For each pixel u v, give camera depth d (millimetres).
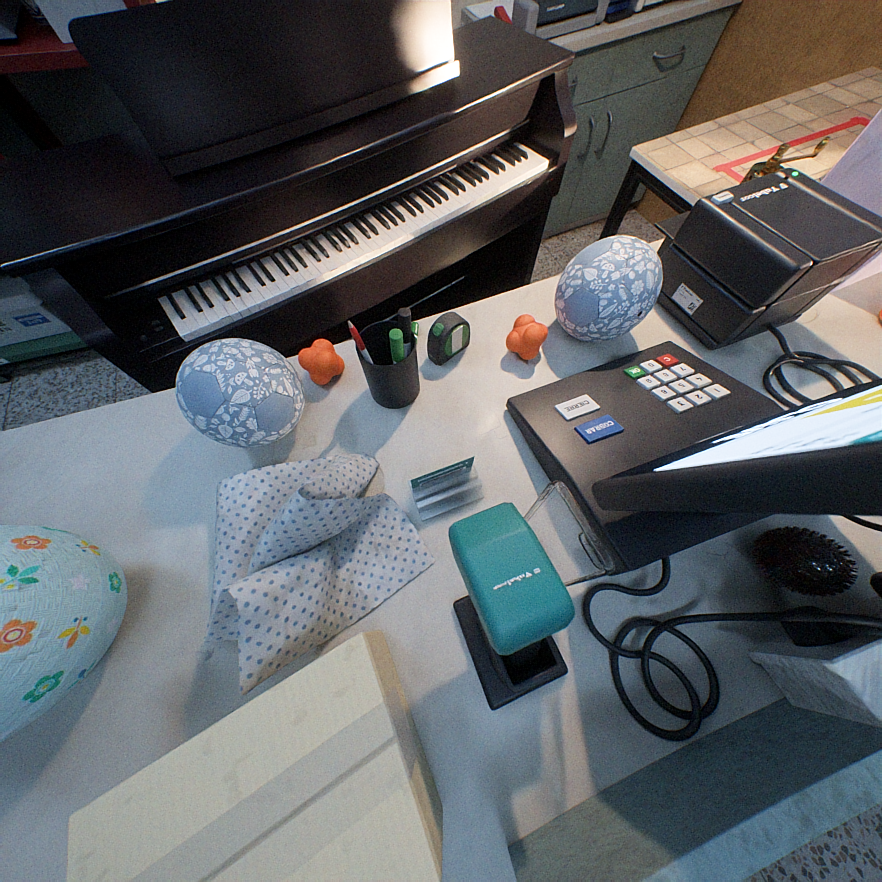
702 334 554
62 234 708
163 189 780
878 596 384
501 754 341
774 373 536
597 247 483
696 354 558
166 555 434
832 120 1127
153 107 734
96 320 742
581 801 327
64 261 701
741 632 384
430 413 521
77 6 1036
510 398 501
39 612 295
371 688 283
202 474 483
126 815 258
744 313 495
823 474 168
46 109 1426
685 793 287
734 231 478
